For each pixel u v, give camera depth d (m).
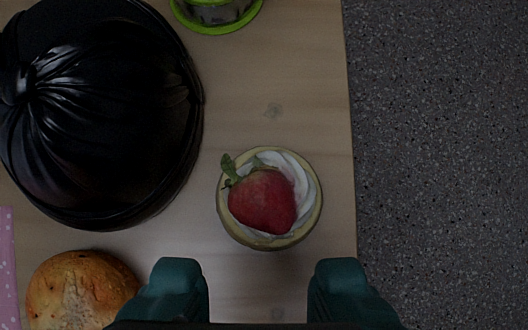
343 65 0.393
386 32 1.385
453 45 1.386
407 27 1.390
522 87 1.372
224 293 0.360
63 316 0.284
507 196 1.313
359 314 0.129
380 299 0.141
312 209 0.333
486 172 1.323
